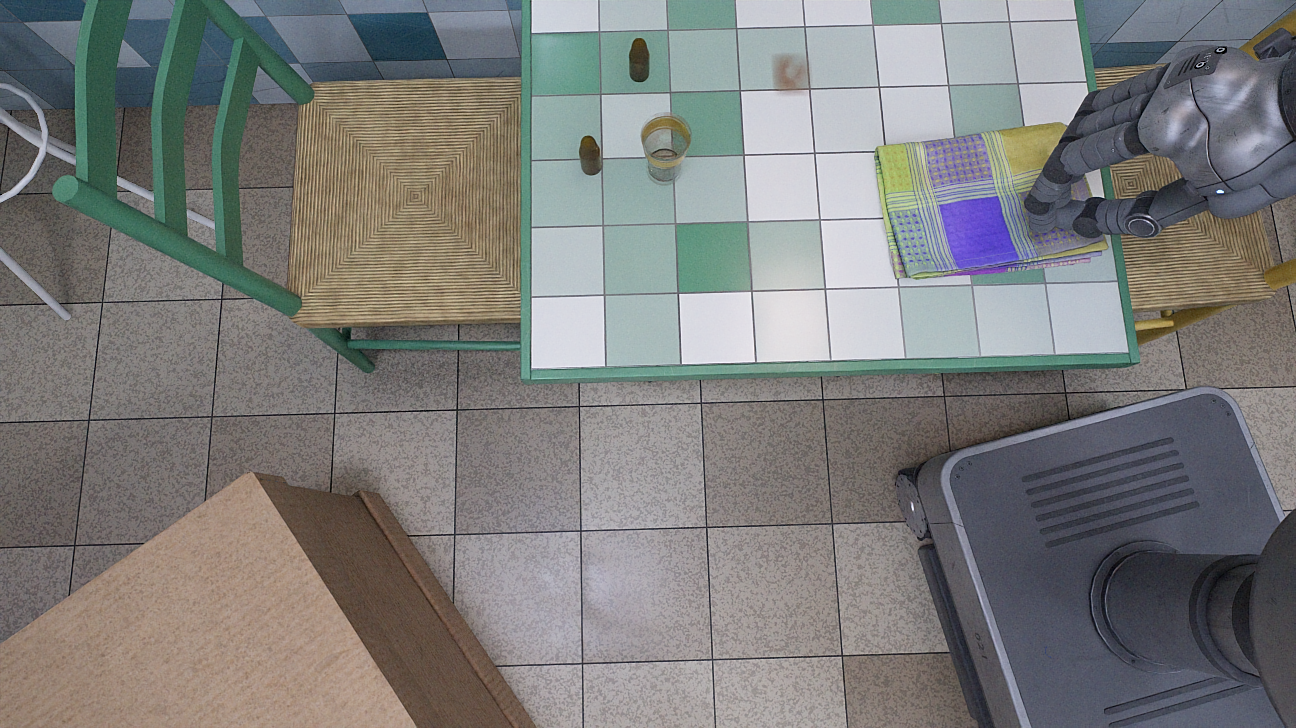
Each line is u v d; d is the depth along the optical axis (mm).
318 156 1265
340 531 1284
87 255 1705
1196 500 1323
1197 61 654
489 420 1634
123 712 1023
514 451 1621
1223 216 703
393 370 1655
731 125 961
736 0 995
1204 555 1155
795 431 1630
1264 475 1332
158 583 1051
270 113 1773
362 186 1260
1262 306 1685
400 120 1281
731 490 1605
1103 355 904
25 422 1632
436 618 1440
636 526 1591
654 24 988
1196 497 1324
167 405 1639
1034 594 1292
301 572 1053
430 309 1213
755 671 1535
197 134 1763
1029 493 1324
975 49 982
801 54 980
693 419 1634
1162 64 1306
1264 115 624
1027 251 910
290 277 1225
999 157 939
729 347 905
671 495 1603
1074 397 1645
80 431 1628
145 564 1056
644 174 948
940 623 1553
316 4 1457
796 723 1516
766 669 1536
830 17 991
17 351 1662
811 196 942
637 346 905
